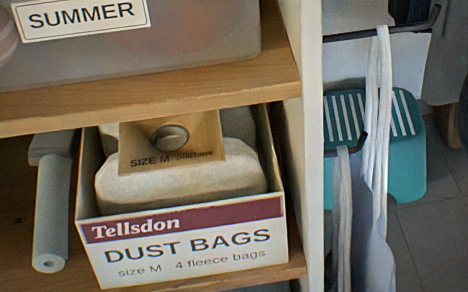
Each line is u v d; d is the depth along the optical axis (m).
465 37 1.220
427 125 1.905
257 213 0.690
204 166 0.692
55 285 0.733
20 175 0.875
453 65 1.257
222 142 0.670
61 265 0.741
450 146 1.811
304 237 0.731
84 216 0.694
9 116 0.565
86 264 0.756
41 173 0.832
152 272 0.721
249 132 0.813
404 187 1.653
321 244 0.713
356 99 1.716
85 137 0.764
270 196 0.678
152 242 0.692
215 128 0.686
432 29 1.316
